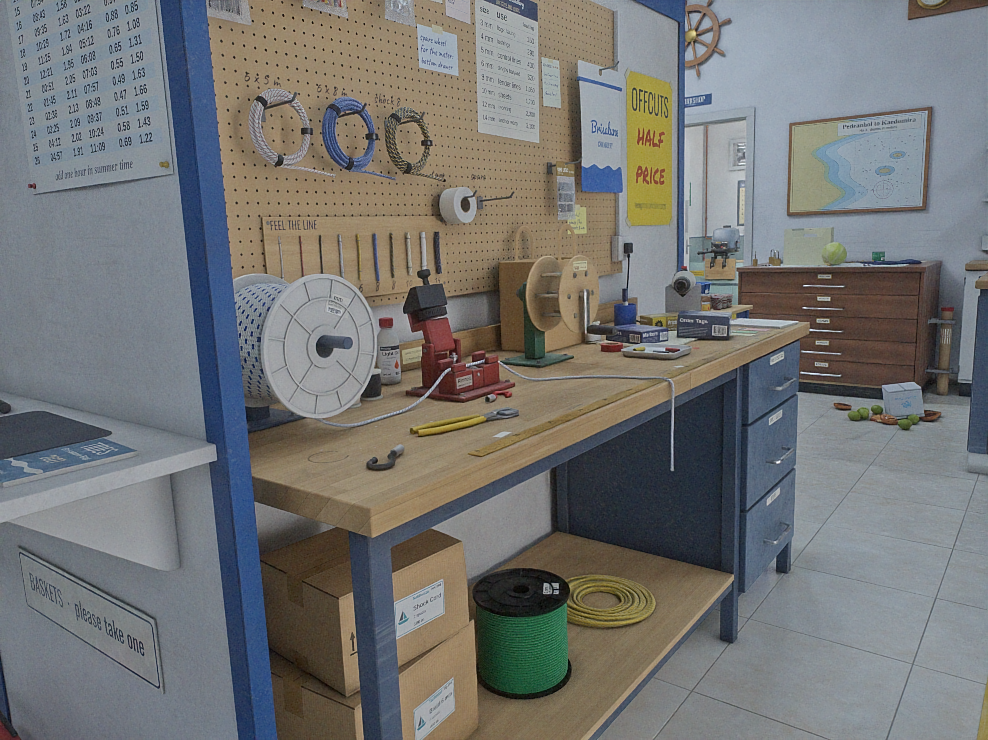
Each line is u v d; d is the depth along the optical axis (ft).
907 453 12.786
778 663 6.834
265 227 4.970
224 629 3.470
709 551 7.208
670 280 10.354
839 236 18.915
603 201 8.576
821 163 18.831
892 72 17.656
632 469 7.579
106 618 4.213
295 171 5.153
